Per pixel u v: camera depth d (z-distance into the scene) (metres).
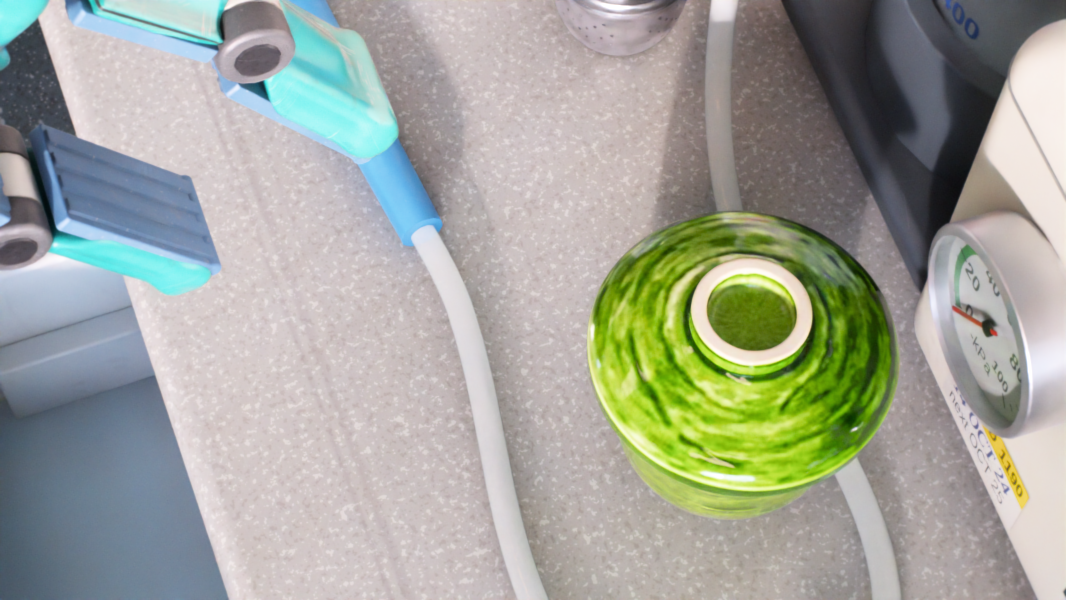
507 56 0.707
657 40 0.700
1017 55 0.519
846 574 0.618
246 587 0.612
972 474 0.635
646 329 0.570
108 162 0.409
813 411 0.560
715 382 0.560
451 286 0.663
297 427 0.638
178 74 0.701
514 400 0.644
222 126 0.691
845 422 0.562
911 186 0.659
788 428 0.557
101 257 0.401
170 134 0.689
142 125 0.690
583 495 0.629
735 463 0.556
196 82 0.699
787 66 0.708
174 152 0.685
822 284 0.577
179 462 0.796
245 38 0.358
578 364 0.650
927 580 0.618
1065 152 0.501
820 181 0.685
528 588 0.614
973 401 0.558
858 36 0.687
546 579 0.615
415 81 0.701
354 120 0.393
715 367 0.560
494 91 0.700
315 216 0.675
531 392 0.645
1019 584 0.618
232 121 0.692
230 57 0.361
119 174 0.411
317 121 0.387
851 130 0.674
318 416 0.640
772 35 0.714
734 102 0.700
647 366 0.565
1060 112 0.503
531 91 0.700
